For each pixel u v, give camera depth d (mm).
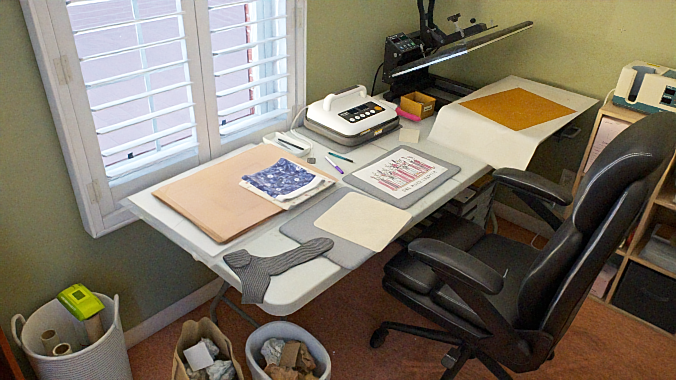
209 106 1889
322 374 1626
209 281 2339
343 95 2177
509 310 1624
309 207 1717
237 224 1589
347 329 2246
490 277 1429
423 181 1890
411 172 1943
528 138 1969
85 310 1610
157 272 2084
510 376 1884
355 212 1698
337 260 1493
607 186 1236
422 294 1742
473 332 1623
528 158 1961
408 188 1845
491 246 1906
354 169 1961
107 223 1746
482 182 2511
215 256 1493
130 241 1924
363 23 2436
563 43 2421
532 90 2400
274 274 1440
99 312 1818
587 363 2140
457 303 1657
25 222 1597
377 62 2641
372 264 2618
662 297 2221
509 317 1602
